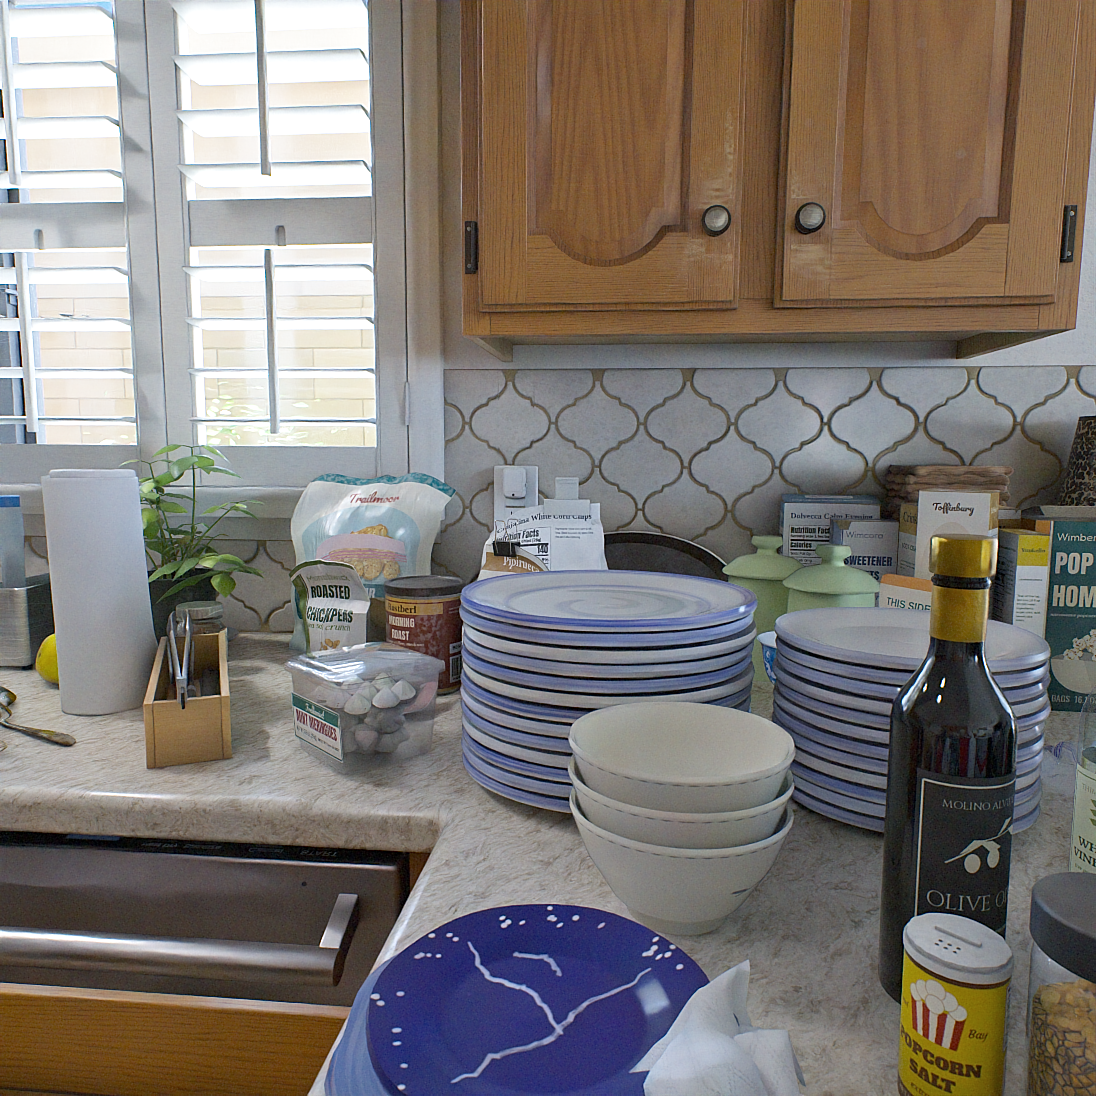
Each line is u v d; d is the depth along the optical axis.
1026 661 0.626
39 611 1.157
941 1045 0.373
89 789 0.748
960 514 0.937
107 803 0.736
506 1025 0.364
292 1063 0.579
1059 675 0.988
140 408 1.323
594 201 0.943
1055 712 0.987
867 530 1.136
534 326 0.983
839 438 1.248
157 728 0.794
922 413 1.231
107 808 0.735
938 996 0.372
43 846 0.764
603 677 0.649
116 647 0.955
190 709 0.803
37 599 1.153
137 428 1.328
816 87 0.903
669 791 0.479
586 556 1.113
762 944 0.518
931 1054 0.376
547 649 0.655
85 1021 0.592
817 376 1.241
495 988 0.389
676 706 0.615
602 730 0.592
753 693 1.053
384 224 1.250
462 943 0.415
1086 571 0.971
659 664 0.654
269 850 0.751
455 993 0.385
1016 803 0.636
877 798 0.637
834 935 0.529
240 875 0.743
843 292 0.924
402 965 0.393
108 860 0.755
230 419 1.279
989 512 0.918
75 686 0.947
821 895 0.576
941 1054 0.373
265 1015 0.577
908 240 0.915
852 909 0.559
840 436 1.247
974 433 1.226
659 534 1.282
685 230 0.935
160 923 0.757
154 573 1.183
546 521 1.133
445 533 1.327
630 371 1.268
